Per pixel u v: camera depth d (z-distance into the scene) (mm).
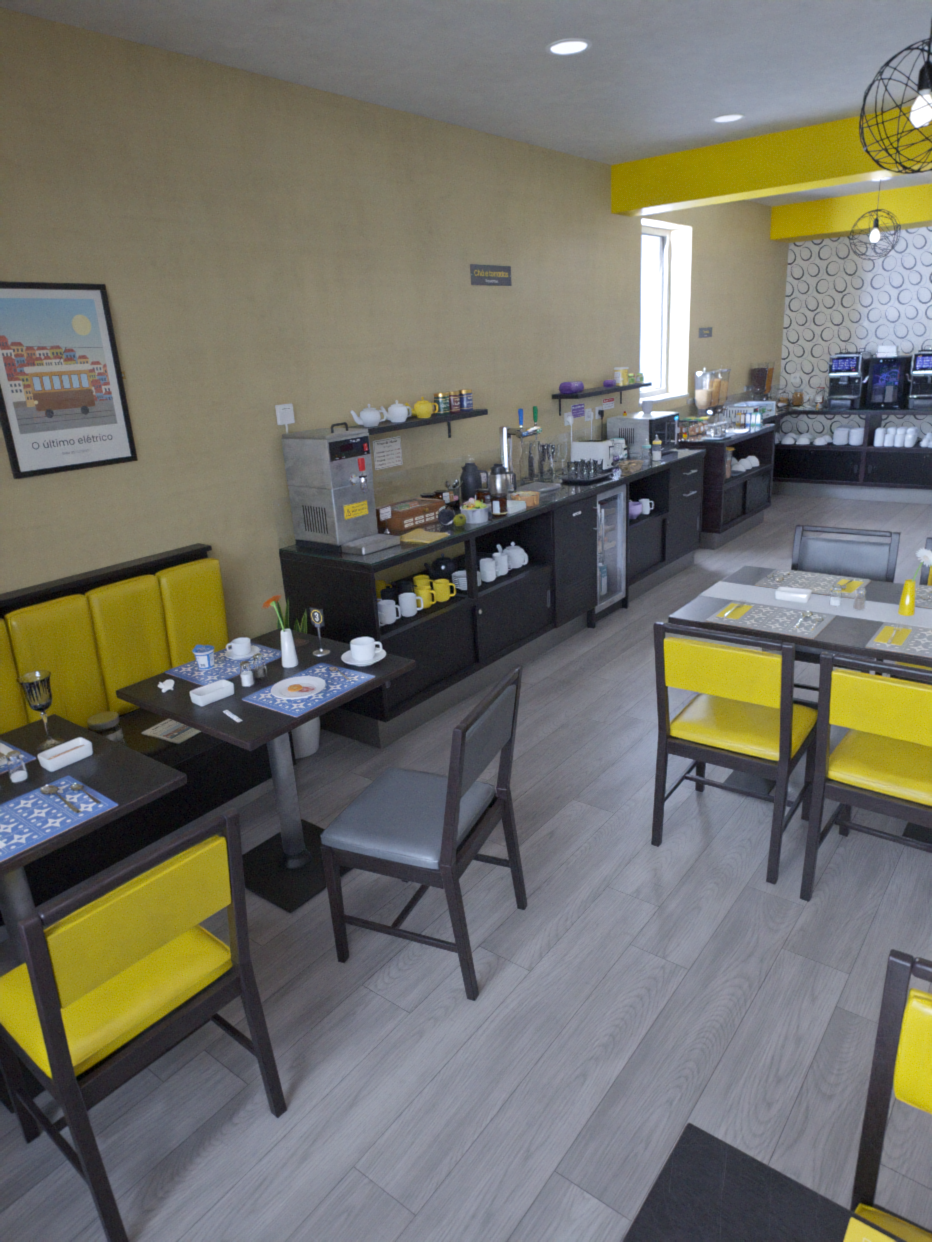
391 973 2411
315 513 3667
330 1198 1782
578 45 3209
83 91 2801
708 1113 1923
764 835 2955
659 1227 968
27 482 2859
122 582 3062
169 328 3189
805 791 2908
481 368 4775
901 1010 1211
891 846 2851
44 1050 1646
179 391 3266
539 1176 1802
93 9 2626
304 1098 2024
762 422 7374
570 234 5286
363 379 4047
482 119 4209
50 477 2919
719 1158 1044
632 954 2428
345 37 2990
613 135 4718
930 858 2776
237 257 3378
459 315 4545
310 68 3295
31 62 2661
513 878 2611
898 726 2274
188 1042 2211
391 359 4179
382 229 3989
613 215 5669
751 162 5010
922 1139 1832
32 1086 2083
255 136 3355
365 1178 1820
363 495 3709
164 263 3131
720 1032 2141
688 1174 1026
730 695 2595
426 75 3467
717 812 3112
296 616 3853
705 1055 2076
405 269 4156
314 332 3758
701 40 3246
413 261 4193
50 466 2901
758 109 4340
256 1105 2013
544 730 3844
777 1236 951
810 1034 2119
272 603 2728
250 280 3444
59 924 1467
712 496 6622
